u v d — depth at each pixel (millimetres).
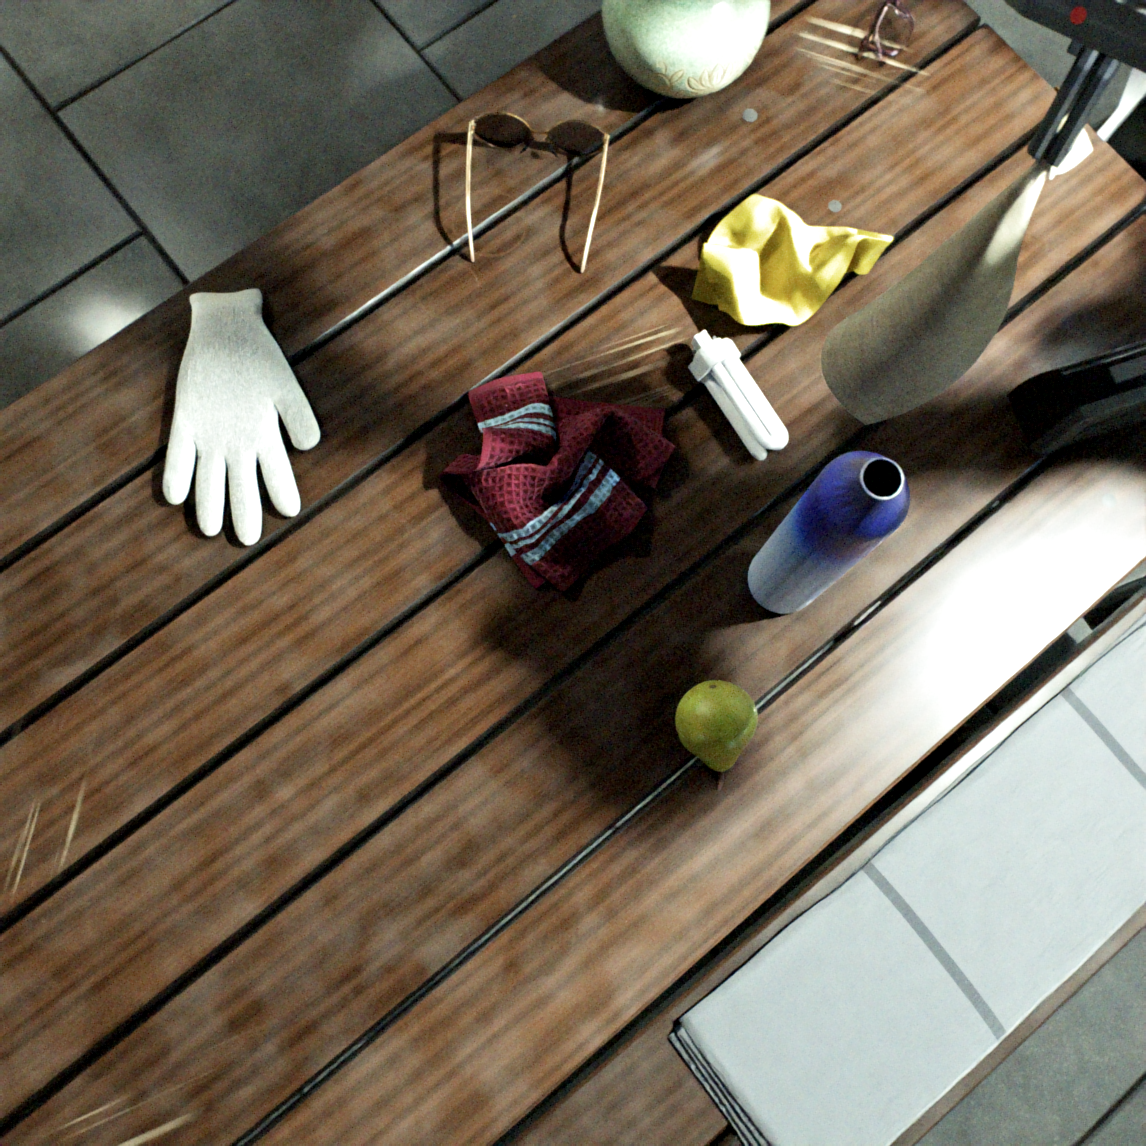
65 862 890
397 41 1962
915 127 1083
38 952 873
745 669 949
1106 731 1246
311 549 959
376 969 880
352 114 1924
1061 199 1071
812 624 961
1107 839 1217
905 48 1105
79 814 899
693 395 1017
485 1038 871
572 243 1039
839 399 832
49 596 940
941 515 989
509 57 1963
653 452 968
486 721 929
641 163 1062
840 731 939
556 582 948
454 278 1026
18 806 899
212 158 1893
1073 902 1200
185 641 936
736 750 880
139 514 961
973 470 1000
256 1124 851
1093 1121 1583
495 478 927
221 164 1891
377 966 880
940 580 975
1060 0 519
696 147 1069
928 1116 1157
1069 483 1001
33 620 934
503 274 1029
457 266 1029
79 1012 864
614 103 1077
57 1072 853
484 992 879
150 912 883
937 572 976
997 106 1093
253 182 1885
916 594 971
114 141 1894
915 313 701
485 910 894
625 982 885
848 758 934
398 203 1042
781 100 1085
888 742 939
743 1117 1138
